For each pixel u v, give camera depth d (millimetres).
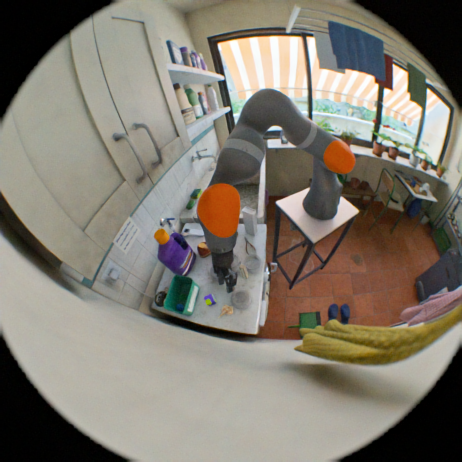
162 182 806
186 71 477
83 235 186
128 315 311
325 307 1151
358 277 1230
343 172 529
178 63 475
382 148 971
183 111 672
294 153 1622
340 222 735
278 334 1100
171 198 909
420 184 950
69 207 158
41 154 78
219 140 1671
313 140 463
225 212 389
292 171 1825
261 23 460
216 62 919
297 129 421
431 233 1020
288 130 433
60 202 138
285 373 121
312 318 1116
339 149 459
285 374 117
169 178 868
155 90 300
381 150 1000
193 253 769
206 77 764
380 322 829
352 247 1476
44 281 85
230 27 537
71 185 156
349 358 61
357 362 50
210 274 667
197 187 1232
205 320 575
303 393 60
